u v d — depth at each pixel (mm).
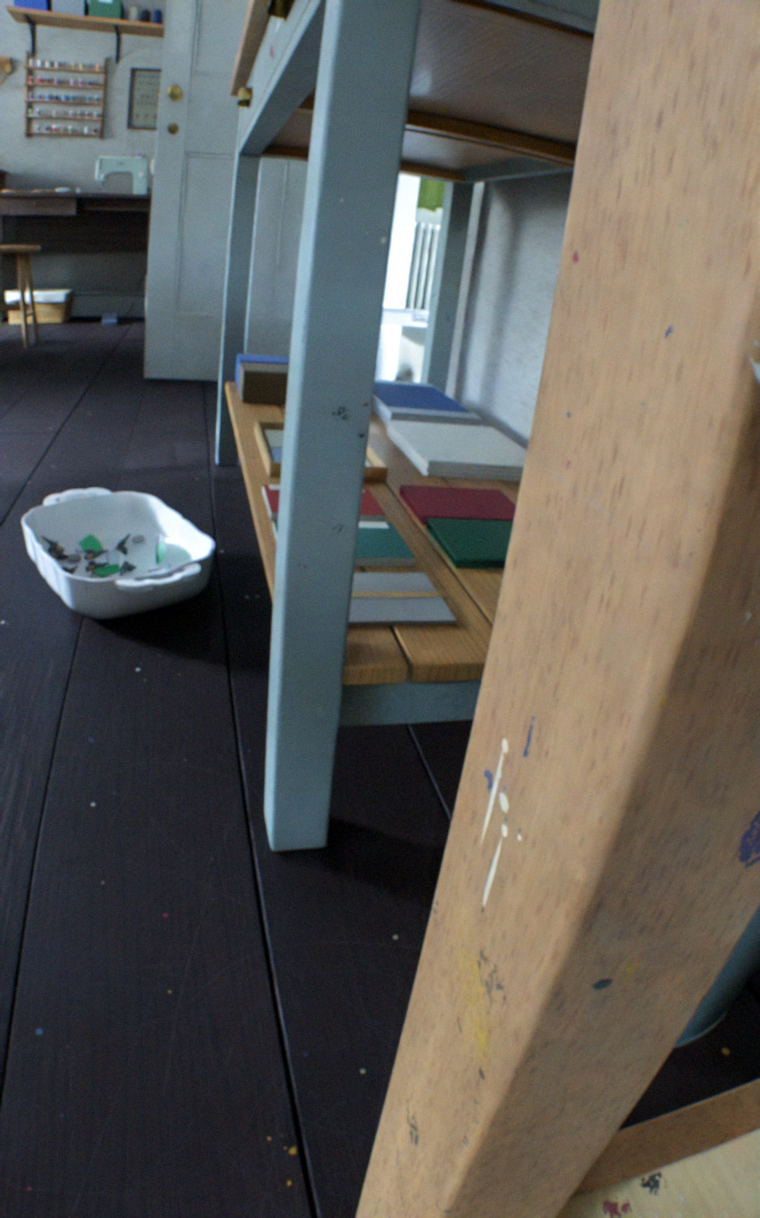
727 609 105
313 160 443
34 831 644
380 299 473
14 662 886
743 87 79
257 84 1001
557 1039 154
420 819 743
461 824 184
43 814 675
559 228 1267
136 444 1808
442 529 879
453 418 1415
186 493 1518
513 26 465
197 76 2113
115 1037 477
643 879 131
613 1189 273
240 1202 389
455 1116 185
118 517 1262
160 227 2332
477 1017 172
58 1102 424
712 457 94
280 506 569
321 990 546
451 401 1551
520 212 1419
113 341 3403
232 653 981
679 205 95
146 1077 454
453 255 1622
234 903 613
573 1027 153
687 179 92
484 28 536
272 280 2493
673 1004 163
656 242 101
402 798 768
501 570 827
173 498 1483
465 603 738
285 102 844
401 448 1246
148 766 756
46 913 564
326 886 646
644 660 110
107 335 3588
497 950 161
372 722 653
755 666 112
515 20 451
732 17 80
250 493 964
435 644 655
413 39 396
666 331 101
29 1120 408
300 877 652
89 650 937
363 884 654
